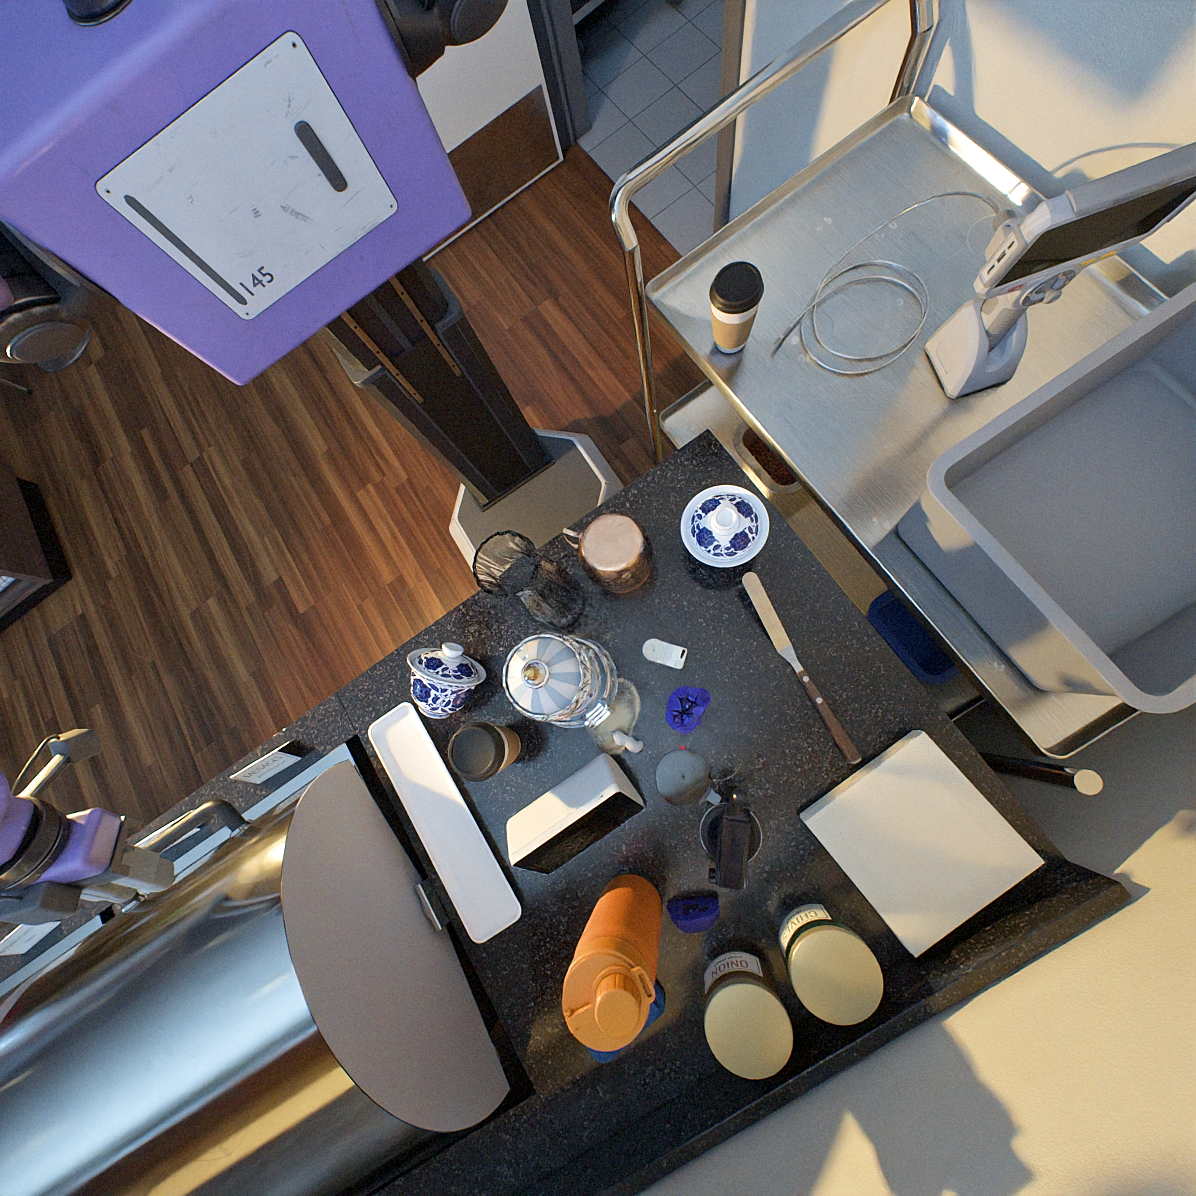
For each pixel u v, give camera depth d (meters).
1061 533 0.621
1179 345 0.598
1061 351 0.659
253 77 0.399
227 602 1.888
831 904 0.580
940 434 0.670
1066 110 0.630
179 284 0.486
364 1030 0.478
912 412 0.682
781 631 0.629
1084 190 0.427
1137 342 0.521
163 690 1.878
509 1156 0.600
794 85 0.930
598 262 1.825
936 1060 0.450
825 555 1.011
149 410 2.118
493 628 0.712
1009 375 0.655
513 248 1.905
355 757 0.722
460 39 0.462
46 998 0.558
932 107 0.721
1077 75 0.603
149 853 0.501
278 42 0.391
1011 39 0.634
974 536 0.504
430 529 1.777
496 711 0.691
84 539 2.070
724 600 0.658
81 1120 0.468
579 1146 0.588
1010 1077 0.399
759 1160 0.467
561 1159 0.589
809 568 0.645
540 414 1.769
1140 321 0.508
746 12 0.926
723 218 1.324
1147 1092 0.338
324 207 0.495
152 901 0.594
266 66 0.398
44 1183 0.464
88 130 0.379
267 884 0.501
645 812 0.634
